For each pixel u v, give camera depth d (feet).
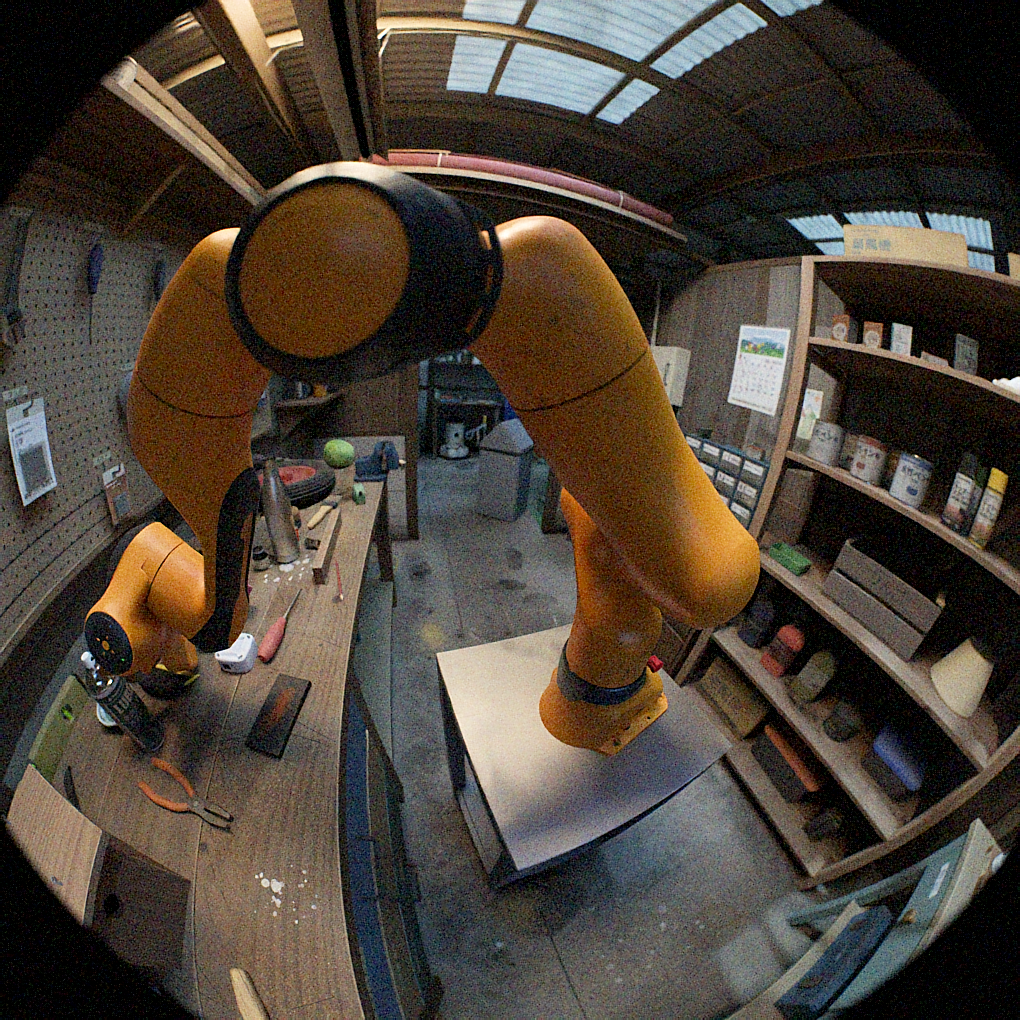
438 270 0.325
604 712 1.248
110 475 1.074
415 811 2.630
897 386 1.875
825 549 3.155
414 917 1.207
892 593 1.655
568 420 0.649
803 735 2.103
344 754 1.143
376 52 0.647
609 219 3.741
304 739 1.087
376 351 0.361
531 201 3.414
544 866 1.930
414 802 2.732
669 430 0.700
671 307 5.623
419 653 4.898
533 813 1.023
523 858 0.830
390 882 1.139
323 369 0.353
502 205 3.847
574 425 0.654
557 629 2.123
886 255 1.108
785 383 3.577
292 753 1.004
